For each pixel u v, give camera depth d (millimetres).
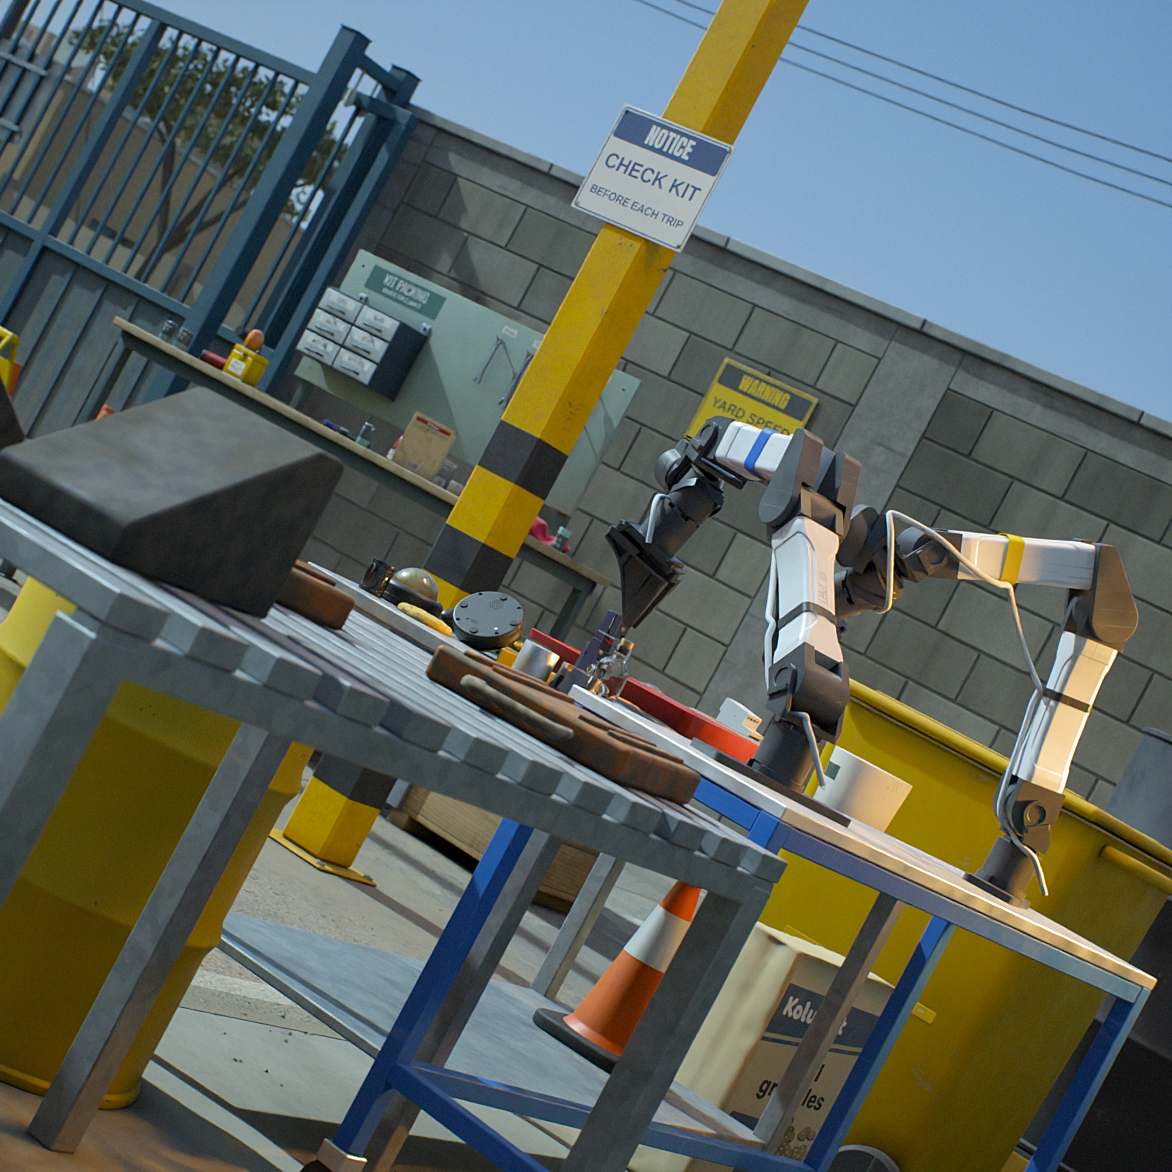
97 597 1571
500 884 2852
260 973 3115
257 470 1822
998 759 4310
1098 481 9112
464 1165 3480
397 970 3548
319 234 10819
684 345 10099
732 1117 3939
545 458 5344
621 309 5337
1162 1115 5222
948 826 4344
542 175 10641
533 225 10596
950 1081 4254
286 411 7029
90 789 2765
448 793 1910
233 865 2881
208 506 1778
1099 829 4219
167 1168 2781
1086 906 4328
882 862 2817
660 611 9845
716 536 9805
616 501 10059
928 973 3566
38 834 1594
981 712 9103
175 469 1793
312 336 7621
